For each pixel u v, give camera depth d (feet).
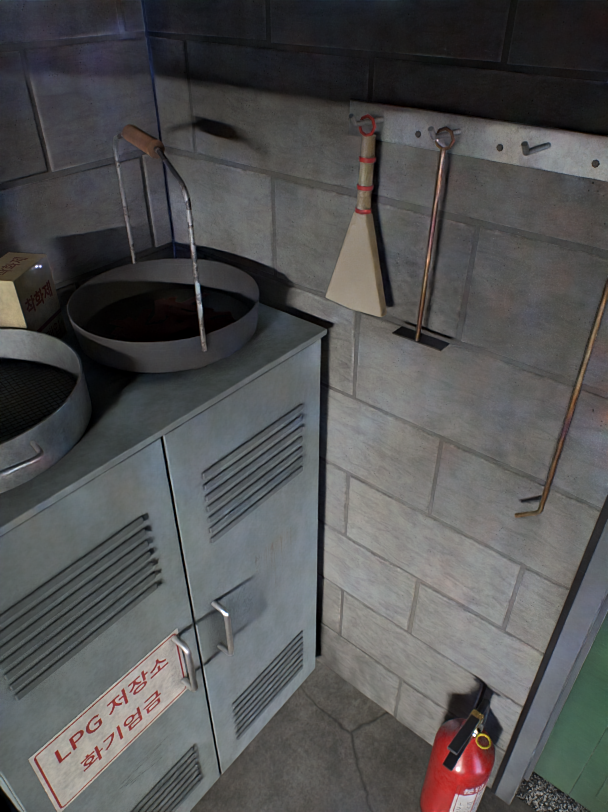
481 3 2.503
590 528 3.330
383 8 2.765
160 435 2.960
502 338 3.142
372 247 3.195
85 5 3.416
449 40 2.647
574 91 2.437
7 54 3.207
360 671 5.665
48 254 3.801
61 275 3.924
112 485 2.856
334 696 5.835
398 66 2.845
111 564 3.057
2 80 3.235
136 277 3.977
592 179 2.541
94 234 3.996
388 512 4.361
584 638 3.713
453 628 4.488
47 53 3.356
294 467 4.068
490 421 3.433
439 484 3.911
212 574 3.817
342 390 4.089
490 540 3.848
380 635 5.170
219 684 4.451
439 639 4.657
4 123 3.322
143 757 4.008
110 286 3.881
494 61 2.578
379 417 3.983
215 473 3.443
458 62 2.679
